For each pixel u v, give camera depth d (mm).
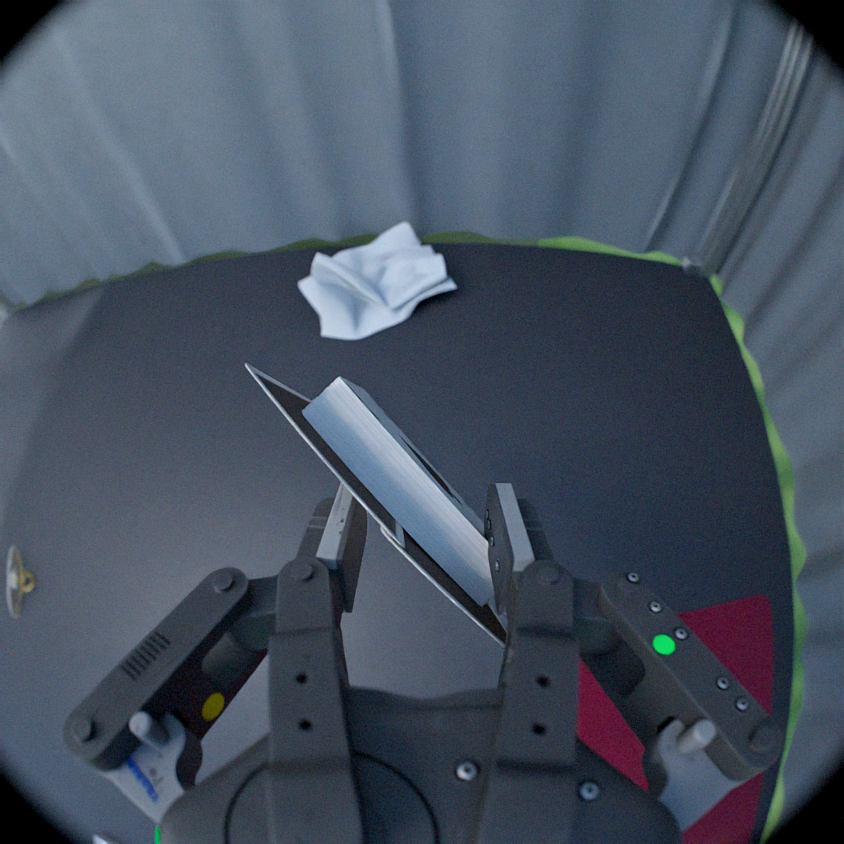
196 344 553
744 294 470
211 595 74
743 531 353
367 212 593
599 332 498
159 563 396
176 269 661
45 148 369
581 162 460
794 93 208
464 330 515
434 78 379
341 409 119
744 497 371
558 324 509
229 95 379
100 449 481
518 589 84
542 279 551
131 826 214
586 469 413
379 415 141
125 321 610
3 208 448
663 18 228
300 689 52
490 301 536
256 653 80
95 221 547
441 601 364
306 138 455
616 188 483
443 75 375
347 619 361
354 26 305
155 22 247
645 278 543
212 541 407
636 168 439
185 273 649
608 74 328
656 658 58
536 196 518
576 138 423
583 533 381
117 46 263
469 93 395
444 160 497
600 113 384
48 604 365
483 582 120
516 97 378
